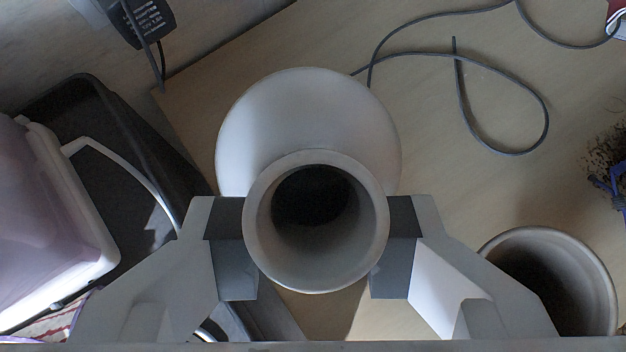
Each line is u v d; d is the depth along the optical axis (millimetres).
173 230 412
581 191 467
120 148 433
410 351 61
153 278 82
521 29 515
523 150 479
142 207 418
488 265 85
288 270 84
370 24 522
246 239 81
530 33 513
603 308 352
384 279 100
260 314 450
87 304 77
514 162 477
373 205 82
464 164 478
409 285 101
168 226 413
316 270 86
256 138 123
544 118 486
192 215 99
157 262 86
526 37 512
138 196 421
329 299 448
